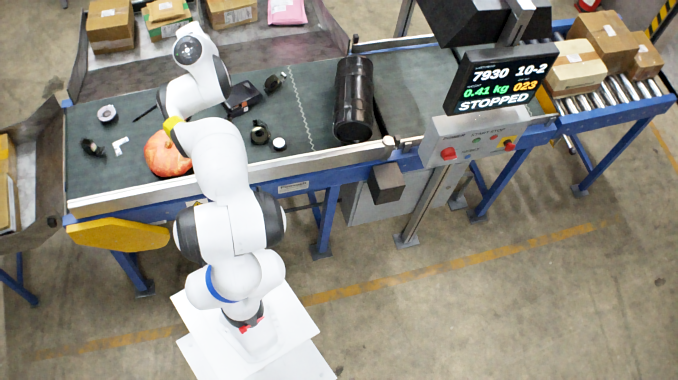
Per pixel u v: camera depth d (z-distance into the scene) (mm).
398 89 2076
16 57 2944
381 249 2620
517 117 1693
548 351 2455
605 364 2447
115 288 2363
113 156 1795
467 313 2509
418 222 2434
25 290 2143
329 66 2094
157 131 1864
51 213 1615
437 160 1759
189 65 1148
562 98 2175
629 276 2699
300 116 1962
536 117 2016
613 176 3007
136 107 1904
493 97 1560
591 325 2541
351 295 2490
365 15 3388
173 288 2402
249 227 989
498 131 1698
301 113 1969
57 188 1750
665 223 2894
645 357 2482
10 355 2128
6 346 2145
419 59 2168
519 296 2579
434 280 2573
